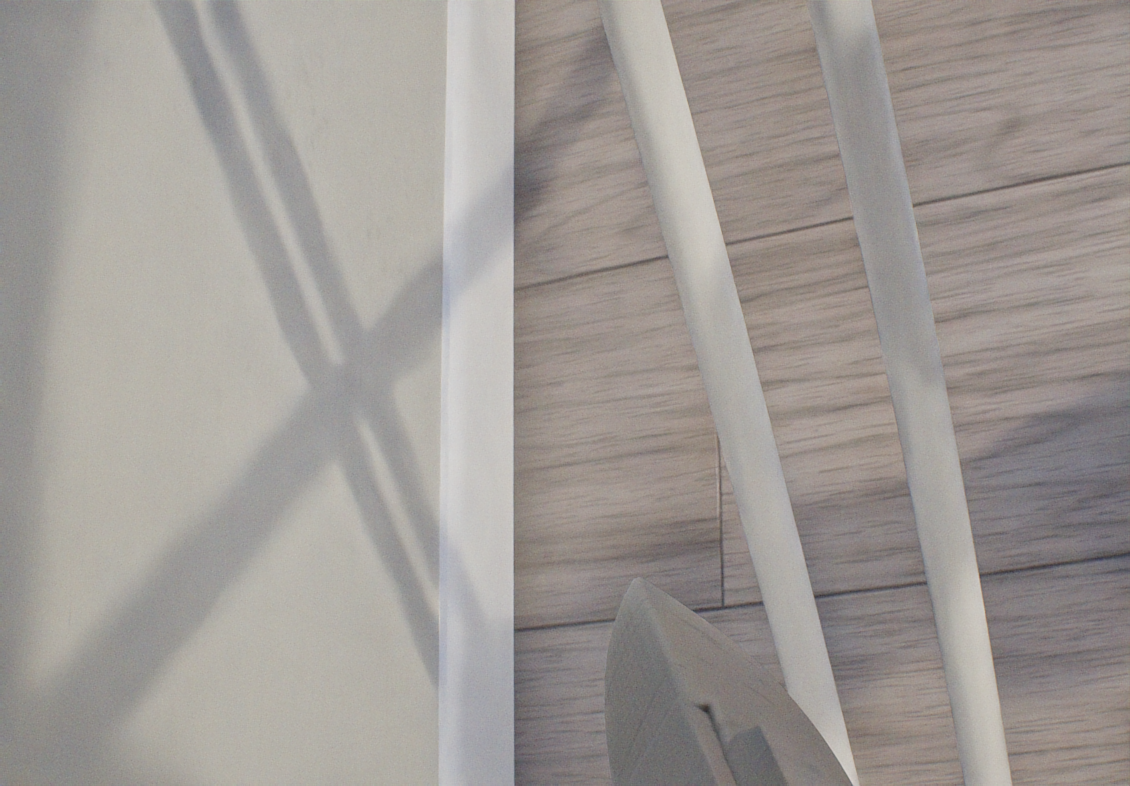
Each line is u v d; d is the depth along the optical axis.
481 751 0.889
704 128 0.963
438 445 0.903
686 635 0.141
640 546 0.922
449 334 0.920
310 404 0.772
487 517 0.930
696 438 0.920
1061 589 0.801
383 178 0.871
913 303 0.503
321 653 0.757
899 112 0.904
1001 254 0.856
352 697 0.780
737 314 0.532
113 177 0.634
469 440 0.918
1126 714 0.770
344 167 0.829
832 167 0.917
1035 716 0.793
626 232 0.973
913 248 0.496
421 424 0.885
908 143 0.897
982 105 0.880
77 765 0.573
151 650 0.628
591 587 0.931
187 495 0.664
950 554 0.551
